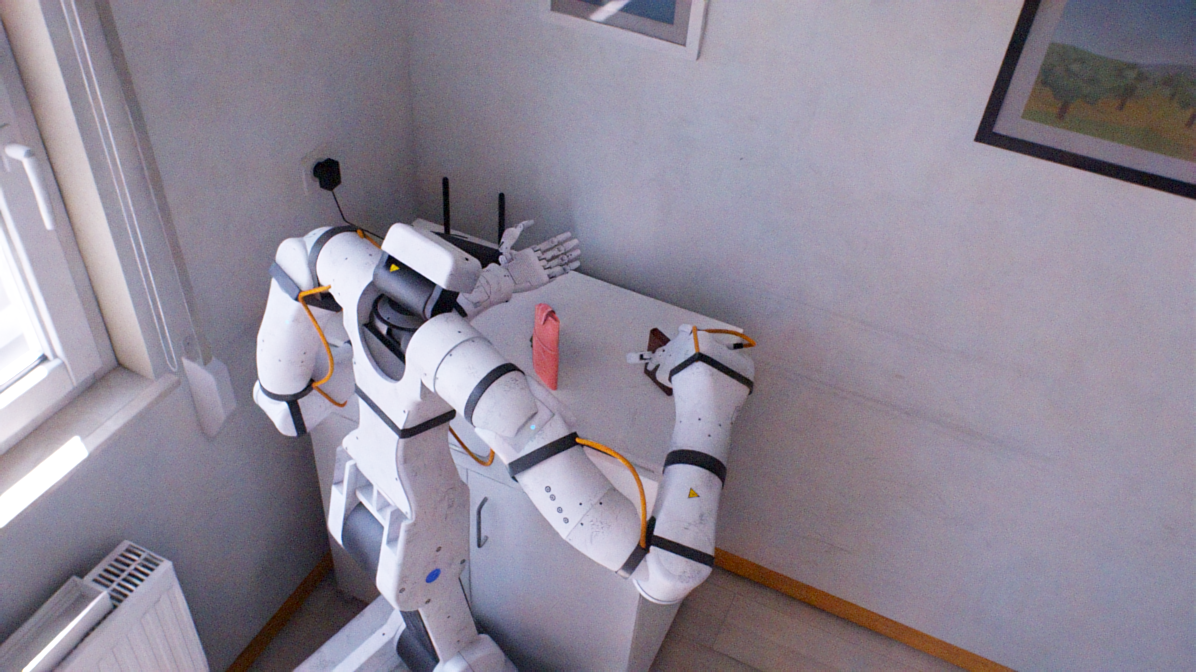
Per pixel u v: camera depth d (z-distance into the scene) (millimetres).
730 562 2768
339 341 1980
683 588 1234
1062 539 2231
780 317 2207
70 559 1773
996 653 2535
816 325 2178
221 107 1739
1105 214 1767
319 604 2617
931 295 2012
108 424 1732
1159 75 1587
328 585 2662
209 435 1988
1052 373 1997
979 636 2525
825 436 2355
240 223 1889
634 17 1920
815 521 2538
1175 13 1528
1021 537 2278
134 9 1501
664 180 2127
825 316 2154
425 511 1509
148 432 1849
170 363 1840
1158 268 1782
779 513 2578
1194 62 1556
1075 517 2180
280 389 1594
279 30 1809
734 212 2098
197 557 2127
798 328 2204
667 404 1906
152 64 1567
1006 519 2266
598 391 1920
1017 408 2081
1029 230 1844
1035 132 1722
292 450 2333
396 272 1361
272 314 1537
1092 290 1859
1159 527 2102
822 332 2182
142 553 1824
